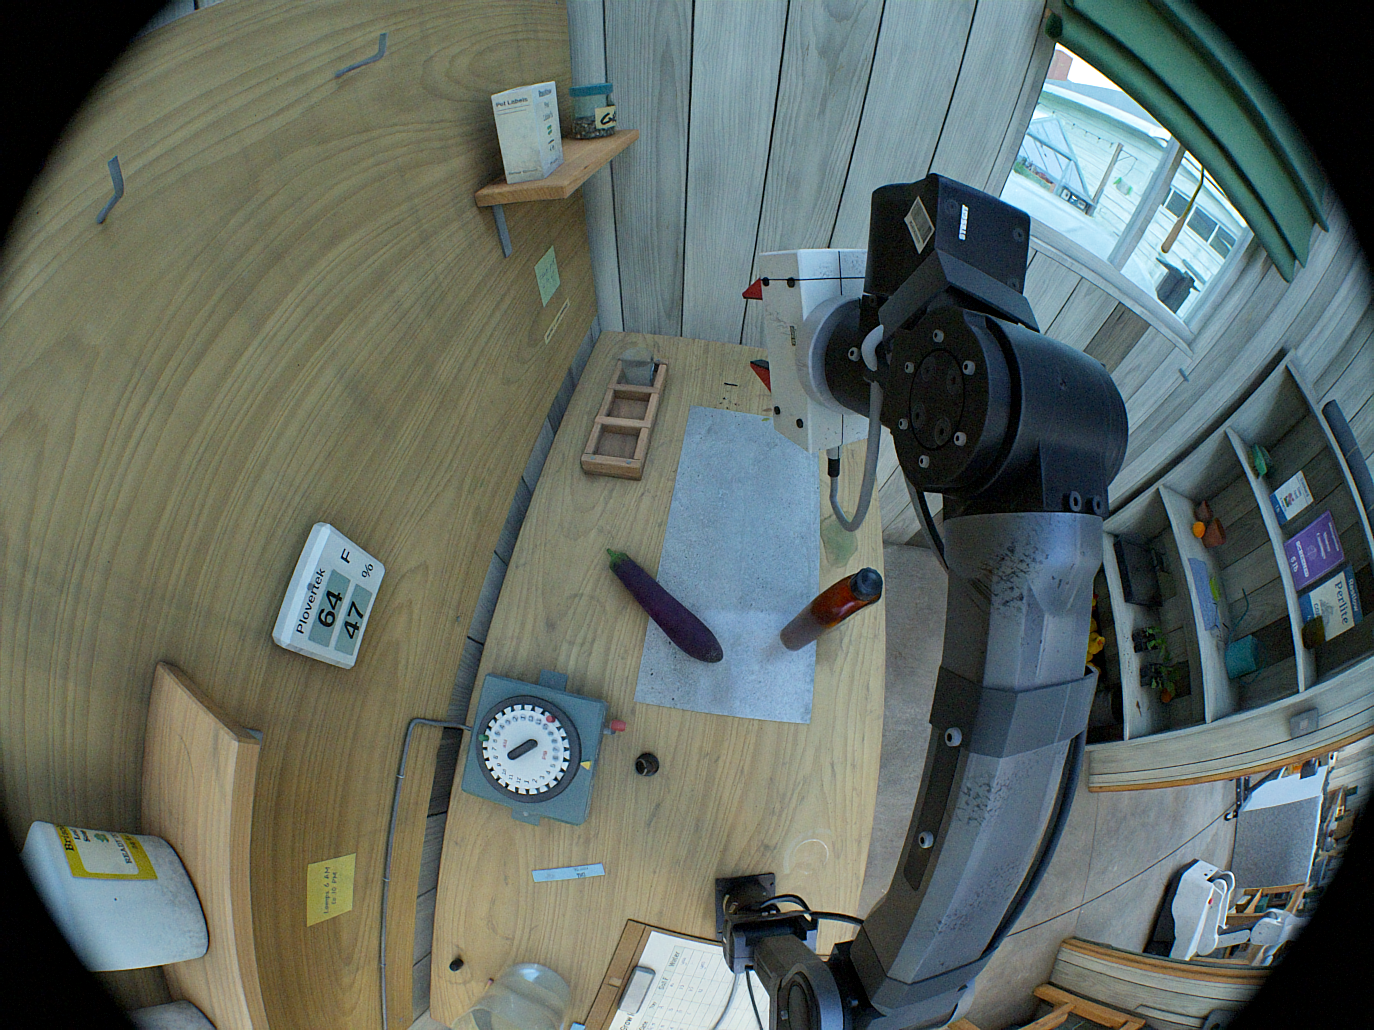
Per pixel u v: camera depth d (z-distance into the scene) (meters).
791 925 0.301
